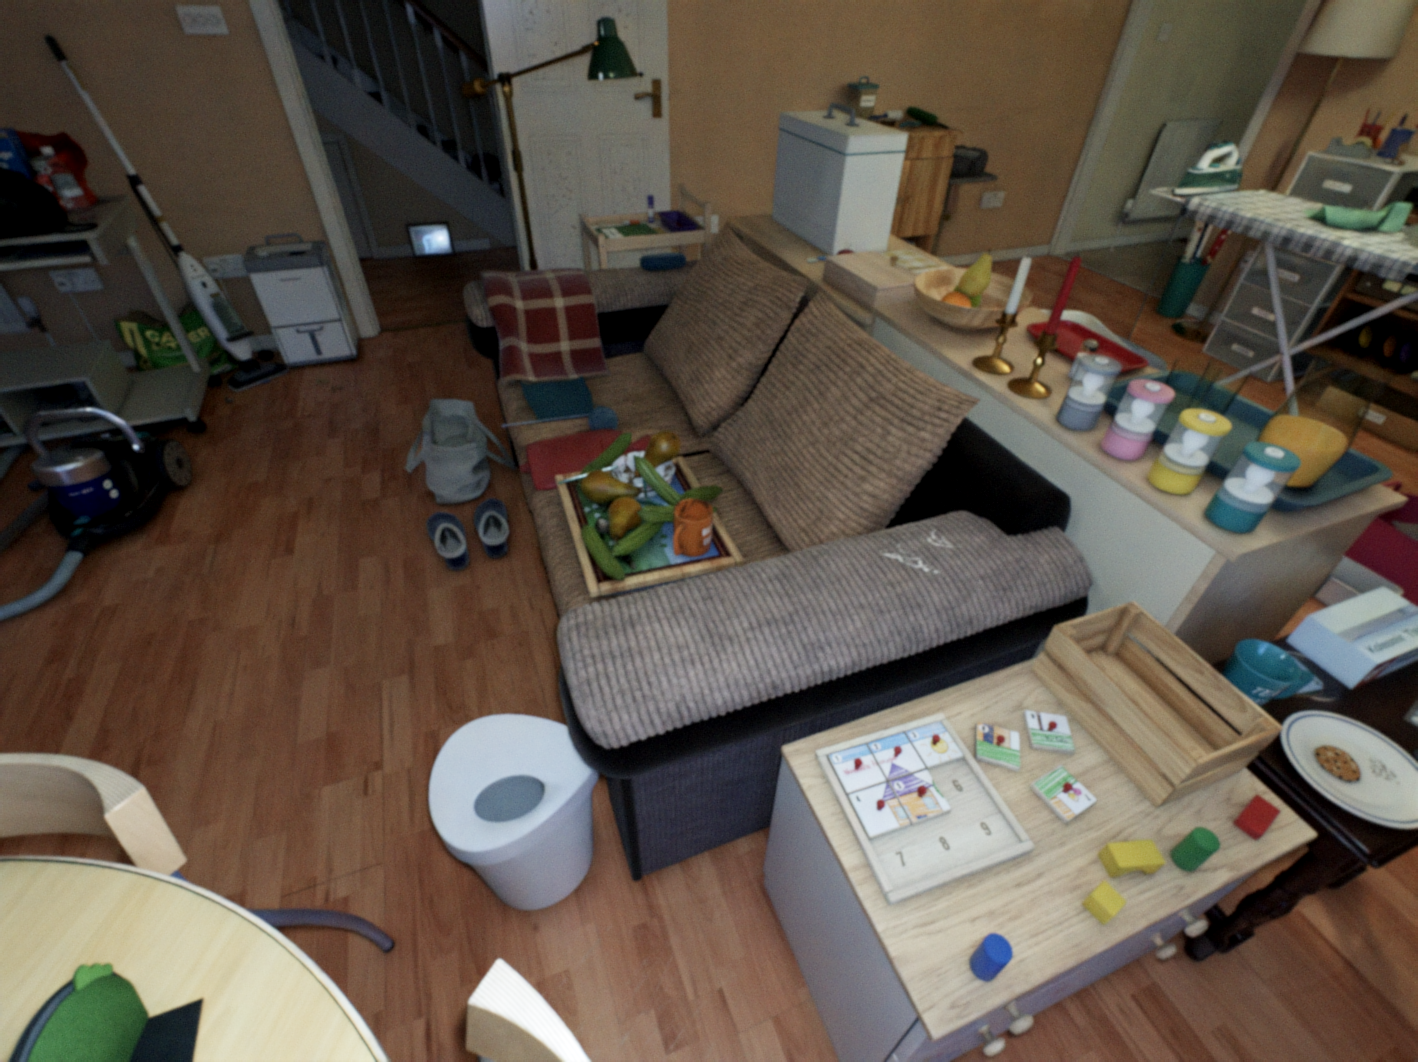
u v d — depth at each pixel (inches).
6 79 93.49
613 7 110.13
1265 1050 45.78
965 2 134.29
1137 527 45.16
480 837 42.15
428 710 65.30
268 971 22.83
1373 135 115.20
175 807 57.21
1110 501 46.71
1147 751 38.18
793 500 54.83
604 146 122.56
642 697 36.60
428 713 65.03
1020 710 43.49
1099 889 33.70
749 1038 45.64
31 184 81.16
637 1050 44.99
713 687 37.61
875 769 39.20
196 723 63.59
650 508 53.69
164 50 97.40
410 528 86.53
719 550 55.31
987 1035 37.73
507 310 79.02
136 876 25.10
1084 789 38.77
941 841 36.46
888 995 34.20
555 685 67.94
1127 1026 46.66
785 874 47.03
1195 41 158.88
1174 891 34.95
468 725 48.36
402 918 50.92
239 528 85.75
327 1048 21.24
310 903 51.59
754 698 38.58
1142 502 44.40
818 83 133.42
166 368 110.82
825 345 57.69
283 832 55.77
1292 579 46.40
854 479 51.98
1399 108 111.45
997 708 43.57
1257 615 48.33
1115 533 46.90
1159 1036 46.26
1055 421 50.80
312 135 109.43
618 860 54.63
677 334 76.18
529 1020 20.55
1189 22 155.26
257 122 105.98
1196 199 85.21
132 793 25.49
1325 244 73.51
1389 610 47.24
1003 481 48.20
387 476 95.29
